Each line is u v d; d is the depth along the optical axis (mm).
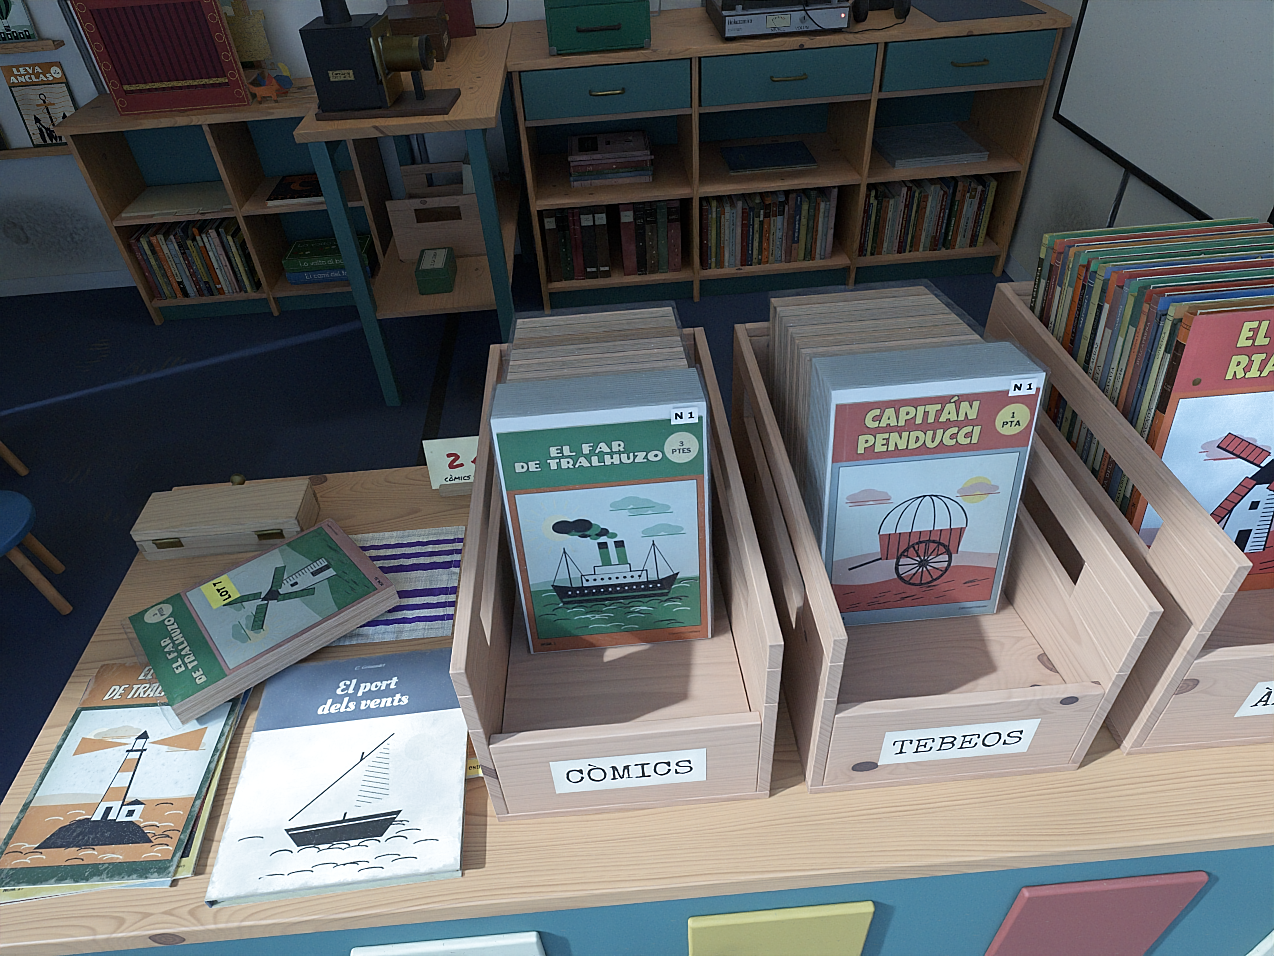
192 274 3010
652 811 748
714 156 2993
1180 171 2081
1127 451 717
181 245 2940
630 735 671
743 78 2516
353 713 826
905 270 3024
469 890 704
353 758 787
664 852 719
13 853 742
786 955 805
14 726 1779
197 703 823
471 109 2110
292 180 3008
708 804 750
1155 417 727
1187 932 860
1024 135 2740
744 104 2586
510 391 722
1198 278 747
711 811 745
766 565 871
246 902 704
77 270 3326
